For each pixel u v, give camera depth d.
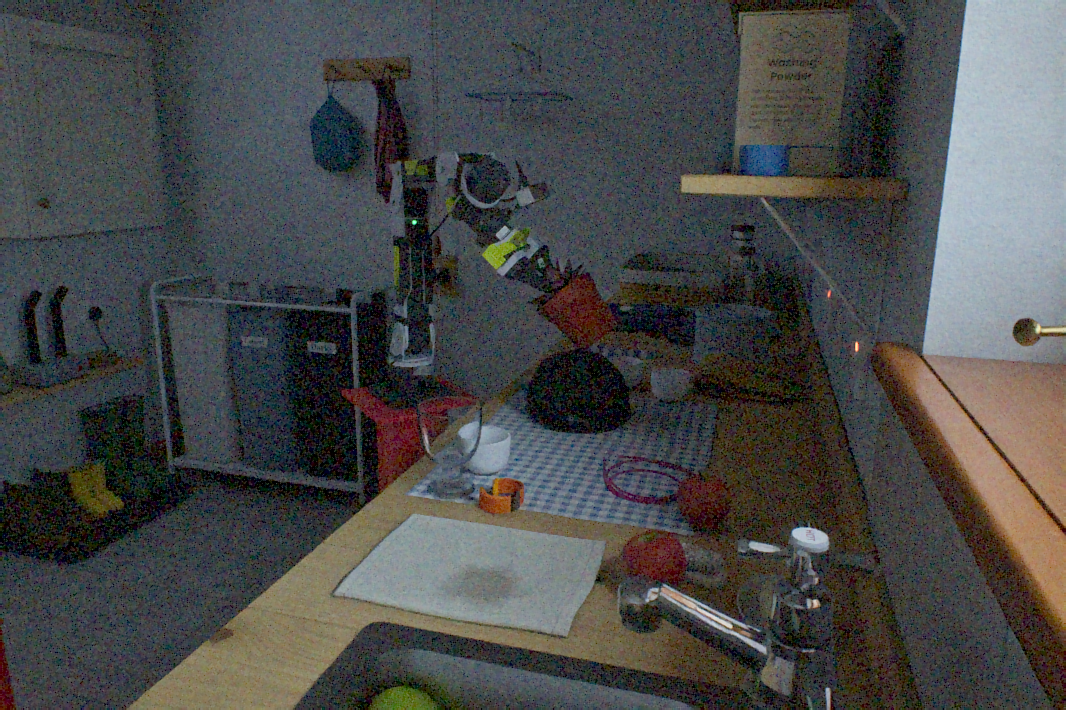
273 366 2.980
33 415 2.834
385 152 2.944
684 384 1.438
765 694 0.489
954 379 0.596
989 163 0.631
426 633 0.729
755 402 1.467
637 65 2.714
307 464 3.050
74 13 2.862
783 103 0.932
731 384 1.482
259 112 3.175
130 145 2.938
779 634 0.486
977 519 0.370
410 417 1.469
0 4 2.576
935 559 0.547
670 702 0.644
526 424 1.321
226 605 2.356
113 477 2.965
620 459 1.172
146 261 3.315
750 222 2.724
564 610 0.761
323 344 2.886
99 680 1.999
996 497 0.380
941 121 0.672
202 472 3.365
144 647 2.142
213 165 3.294
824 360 1.552
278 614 0.759
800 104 0.927
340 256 3.217
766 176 0.840
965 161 0.636
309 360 2.925
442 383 1.681
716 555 0.834
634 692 0.652
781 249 2.715
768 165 0.869
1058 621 0.277
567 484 1.076
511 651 0.704
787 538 0.929
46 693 1.943
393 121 2.913
